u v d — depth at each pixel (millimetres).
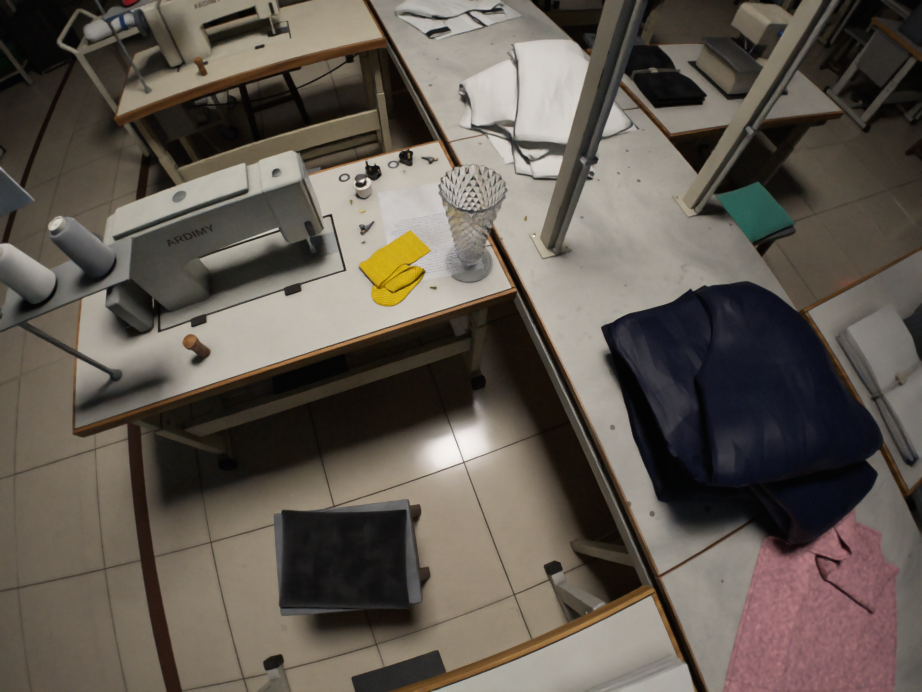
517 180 1095
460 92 1256
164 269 781
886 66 2174
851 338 856
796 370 635
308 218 826
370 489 1436
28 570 1189
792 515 596
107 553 1262
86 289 544
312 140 1817
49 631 1098
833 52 2810
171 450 1459
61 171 2178
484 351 1683
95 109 2474
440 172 1102
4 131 2445
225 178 721
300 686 1123
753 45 1256
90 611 1157
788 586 651
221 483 1417
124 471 1408
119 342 861
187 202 695
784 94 1397
